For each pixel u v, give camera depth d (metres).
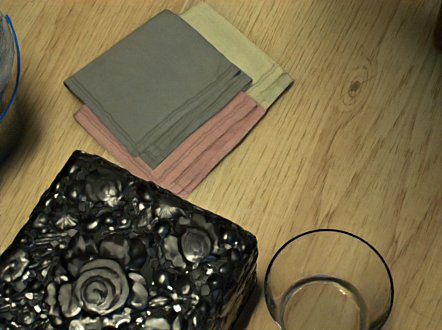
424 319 0.780
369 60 0.879
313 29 0.893
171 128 0.836
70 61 0.883
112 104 0.847
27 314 0.693
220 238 0.716
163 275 0.705
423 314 0.781
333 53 0.883
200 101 0.844
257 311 0.784
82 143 0.848
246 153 0.842
